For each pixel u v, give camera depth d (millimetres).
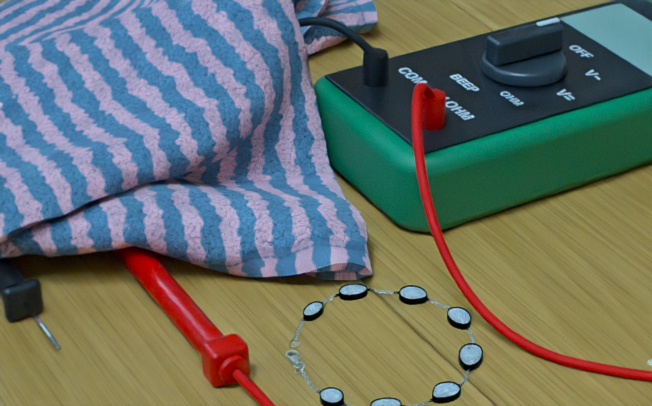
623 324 568
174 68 613
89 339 555
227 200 586
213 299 576
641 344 558
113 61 631
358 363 547
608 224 622
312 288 583
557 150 623
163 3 639
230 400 529
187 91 604
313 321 566
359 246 585
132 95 617
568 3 788
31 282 559
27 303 558
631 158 648
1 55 657
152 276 568
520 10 780
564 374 543
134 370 541
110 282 584
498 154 609
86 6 756
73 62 637
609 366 542
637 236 615
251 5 613
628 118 636
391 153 603
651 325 567
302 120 632
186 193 586
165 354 549
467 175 605
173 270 591
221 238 574
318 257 577
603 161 640
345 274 584
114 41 637
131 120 603
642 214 628
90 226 568
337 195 613
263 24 613
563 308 575
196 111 597
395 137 609
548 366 547
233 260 577
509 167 614
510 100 629
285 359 548
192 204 581
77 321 564
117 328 561
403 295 576
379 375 541
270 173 628
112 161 576
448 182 601
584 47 672
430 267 595
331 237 582
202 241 573
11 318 560
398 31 759
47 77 636
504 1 789
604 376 543
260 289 582
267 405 516
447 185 602
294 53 622
